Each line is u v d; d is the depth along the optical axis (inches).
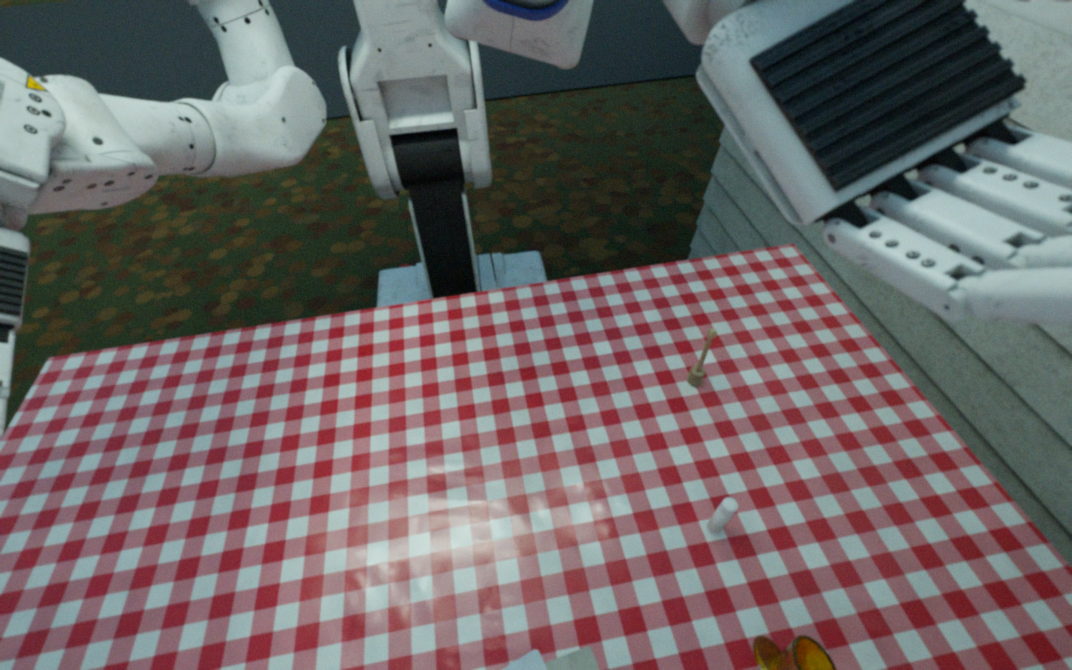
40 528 23.37
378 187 34.66
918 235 6.30
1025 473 29.90
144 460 25.52
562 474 24.10
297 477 24.55
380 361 29.20
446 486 23.94
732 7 7.29
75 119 17.37
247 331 31.23
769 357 28.26
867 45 6.68
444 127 32.73
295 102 26.22
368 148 32.43
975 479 23.13
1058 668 18.32
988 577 20.40
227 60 26.07
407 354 29.47
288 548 22.30
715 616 19.87
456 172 35.11
